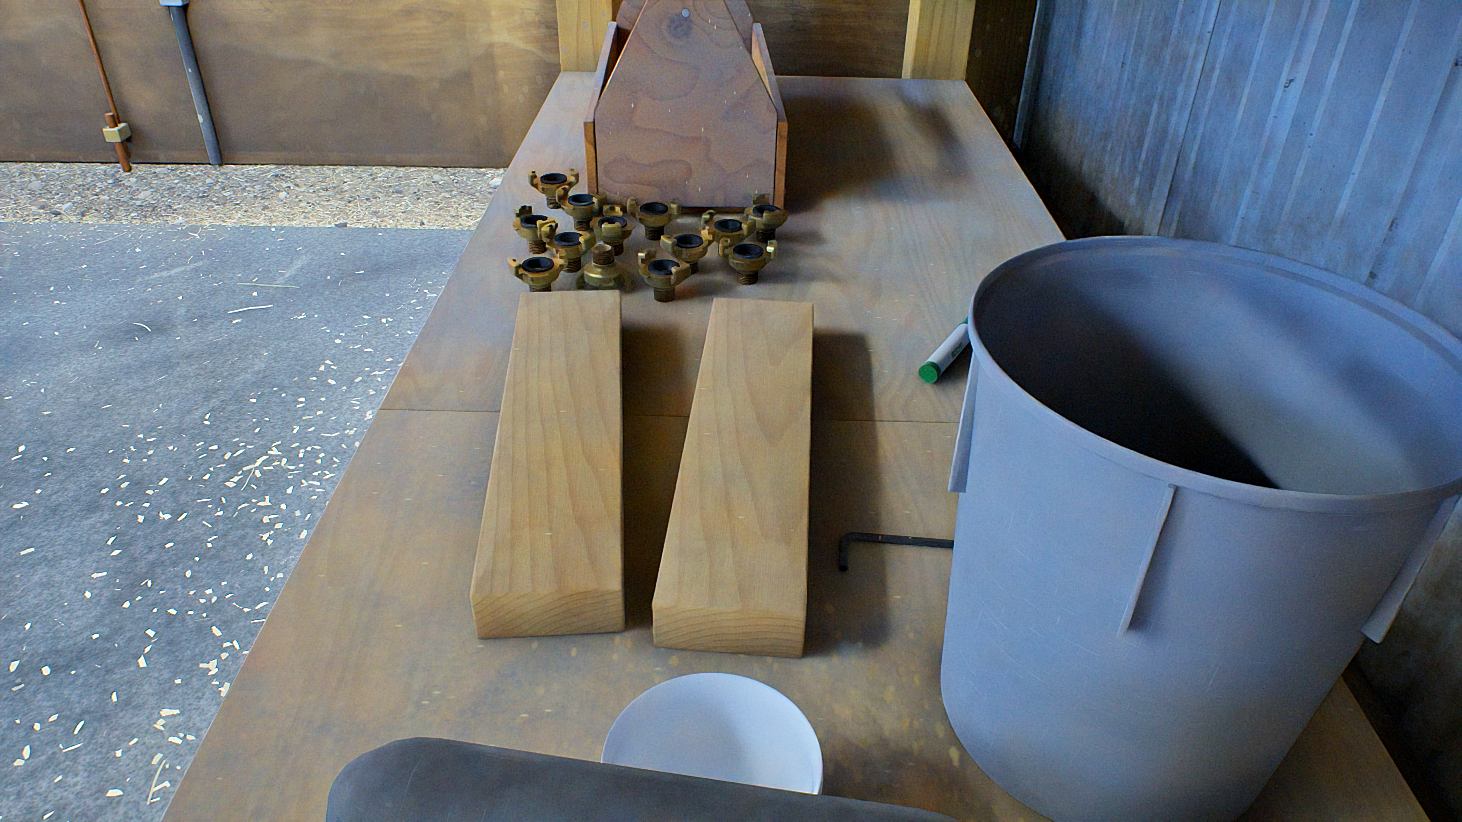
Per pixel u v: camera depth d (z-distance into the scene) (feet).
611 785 0.474
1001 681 1.588
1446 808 2.411
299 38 5.771
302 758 1.736
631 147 3.549
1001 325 1.658
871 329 3.031
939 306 3.160
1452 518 2.461
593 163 3.577
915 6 5.156
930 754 1.767
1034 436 1.322
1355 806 1.684
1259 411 1.759
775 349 2.679
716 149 3.564
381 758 0.485
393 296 4.806
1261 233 3.417
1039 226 3.695
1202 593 1.265
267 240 5.312
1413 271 2.644
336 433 3.864
